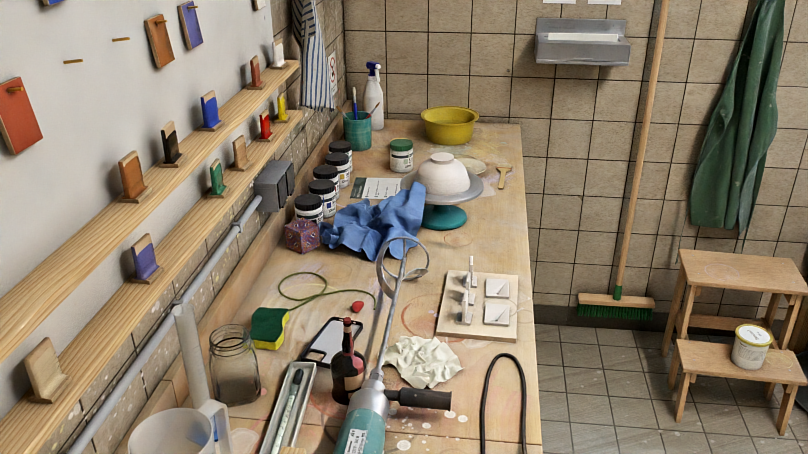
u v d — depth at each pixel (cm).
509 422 115.6
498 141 233.7
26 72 72.5
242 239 152.1
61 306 81.1
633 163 252.5
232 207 145.3
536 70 240.9
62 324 81.5
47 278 73.7
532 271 280.1
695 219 257.0
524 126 251.3
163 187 94.6
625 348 276.3
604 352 274.2
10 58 69.8
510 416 116.9
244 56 137.3
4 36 68.7
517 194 195.9
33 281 73.1
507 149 227.1
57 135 78.5
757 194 245.8
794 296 228.7
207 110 113.2
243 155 130.8
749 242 261.3
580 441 231.7
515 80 243.7
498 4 232.0
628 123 245.6
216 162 118.3
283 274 158.4
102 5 86.0
